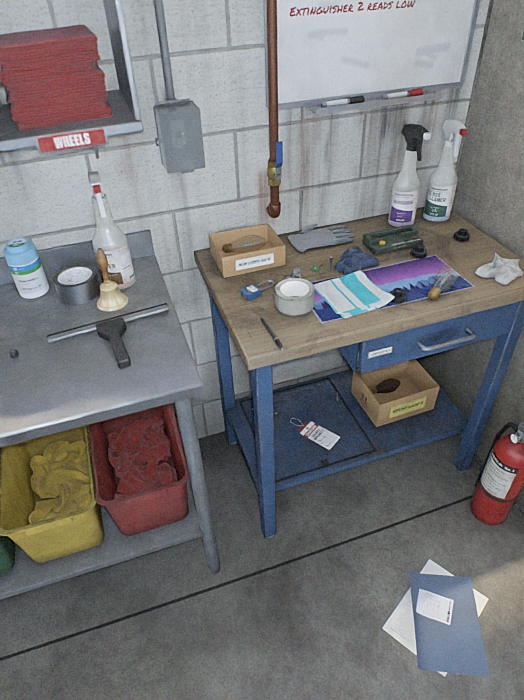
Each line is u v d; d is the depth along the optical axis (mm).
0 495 1398
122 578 1706
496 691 1416
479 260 1500
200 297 1719
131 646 1542
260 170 1513
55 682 1470
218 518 1869
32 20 1116
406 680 1448
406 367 2054
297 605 1622
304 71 1366
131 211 1461
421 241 1563
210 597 1650
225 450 2107
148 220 1494
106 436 1804
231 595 1653
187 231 1556
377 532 1805
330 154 1554
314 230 1632
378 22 1349
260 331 1276
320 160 1556
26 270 1331
